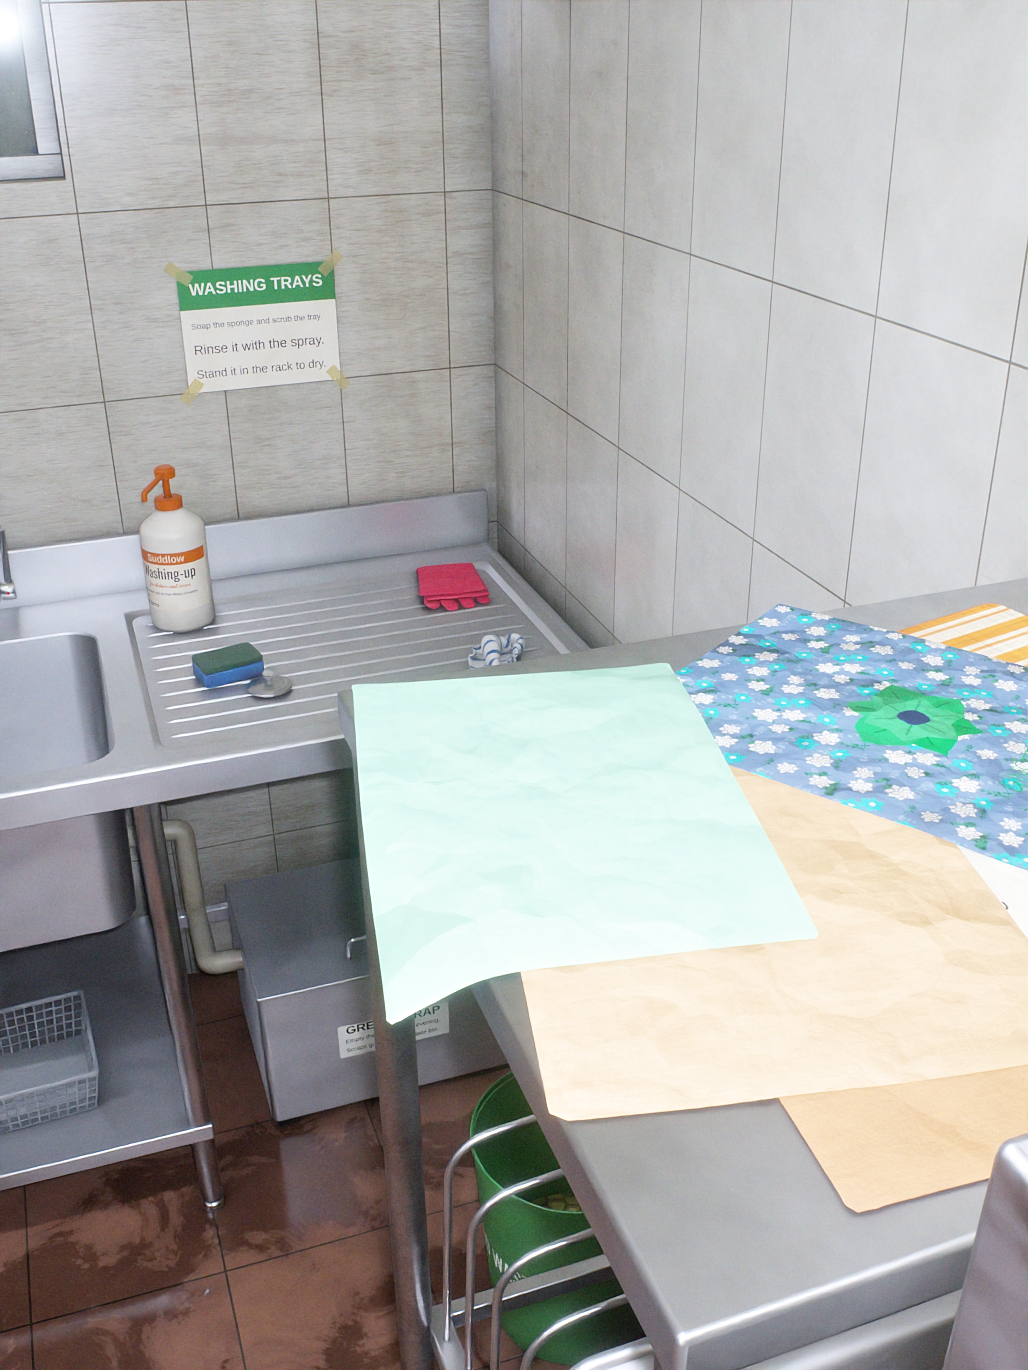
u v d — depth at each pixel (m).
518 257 2.159
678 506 1.744
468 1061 2.406
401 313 2.267
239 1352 1.930
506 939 0.632
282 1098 2.294
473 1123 1.868
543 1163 2.050
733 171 1.465
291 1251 2.093
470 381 2.363
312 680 1.992
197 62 1.988
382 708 0.847
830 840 0.701
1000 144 1.057
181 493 2.272
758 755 0.779
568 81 1.850
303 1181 2.223
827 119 1.278
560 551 2.200
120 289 2.094
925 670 0.884
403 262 2.229
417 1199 1.064
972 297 1.123
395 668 2.026
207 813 2.563
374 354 2.282
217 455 2.265
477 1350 1.932
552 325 2.065
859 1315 0.471
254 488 2.313
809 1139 0.518
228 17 1.975
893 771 0.761
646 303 1.733
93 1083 2.116
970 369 1.142
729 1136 0.523
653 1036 0.572
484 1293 1.173
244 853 2.631
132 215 2.052
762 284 1.448
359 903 2.415
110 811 1.817
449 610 2.221
